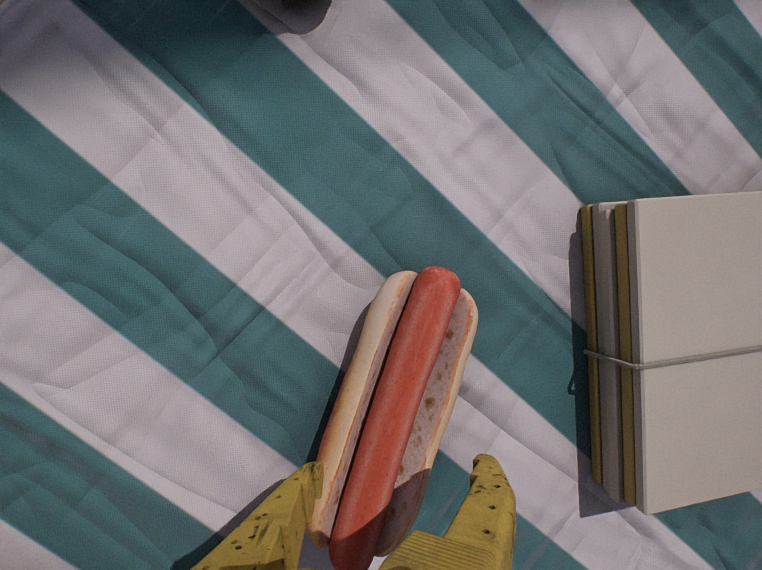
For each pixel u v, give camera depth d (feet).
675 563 0.785
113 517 0.612
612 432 0.672
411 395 0.555
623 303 0.636
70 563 0.606
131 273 0.597
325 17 0.619
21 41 0.555
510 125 0.676
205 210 0.608
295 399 0.646
